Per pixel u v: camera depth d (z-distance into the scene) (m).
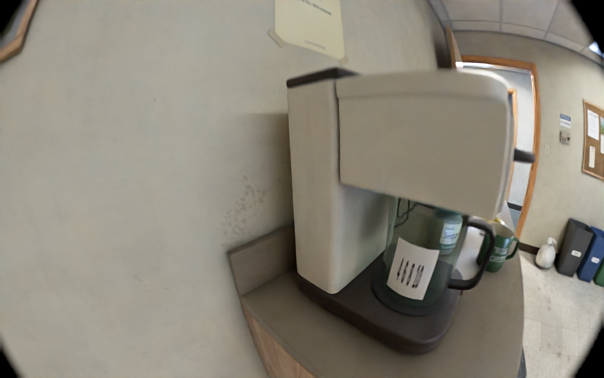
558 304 0.469
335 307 0.296
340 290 0.310
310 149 0.257
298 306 0.334
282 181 0.397
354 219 0.279
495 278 0.288
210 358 0.353
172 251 0.277
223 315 0.362
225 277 0.352
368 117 0.186
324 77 0.213
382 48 0.560
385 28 0.560
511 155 0.104
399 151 0.171
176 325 0.292
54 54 0.084
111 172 0.198
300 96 0.245
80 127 0.153
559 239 0.870
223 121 0.294
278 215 0.408
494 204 0.113
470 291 0.285
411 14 0.737
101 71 0.152
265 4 0.276
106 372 0.172
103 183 0.192
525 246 1.290
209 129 0.283
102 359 0.174
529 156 0.111
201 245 0.310
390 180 0.186
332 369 0.210
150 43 0.186
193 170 0.280
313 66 0.386
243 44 0.278
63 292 0.143
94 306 0.183
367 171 0.203
